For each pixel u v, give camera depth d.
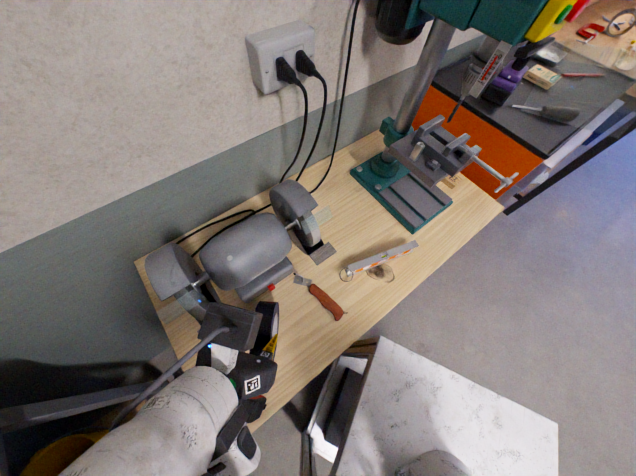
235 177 0.636
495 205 0.768
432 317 1.378
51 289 0.538
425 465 0.418
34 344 0.631
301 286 0.618
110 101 0.359
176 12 0.332
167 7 0.323
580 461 1.108
